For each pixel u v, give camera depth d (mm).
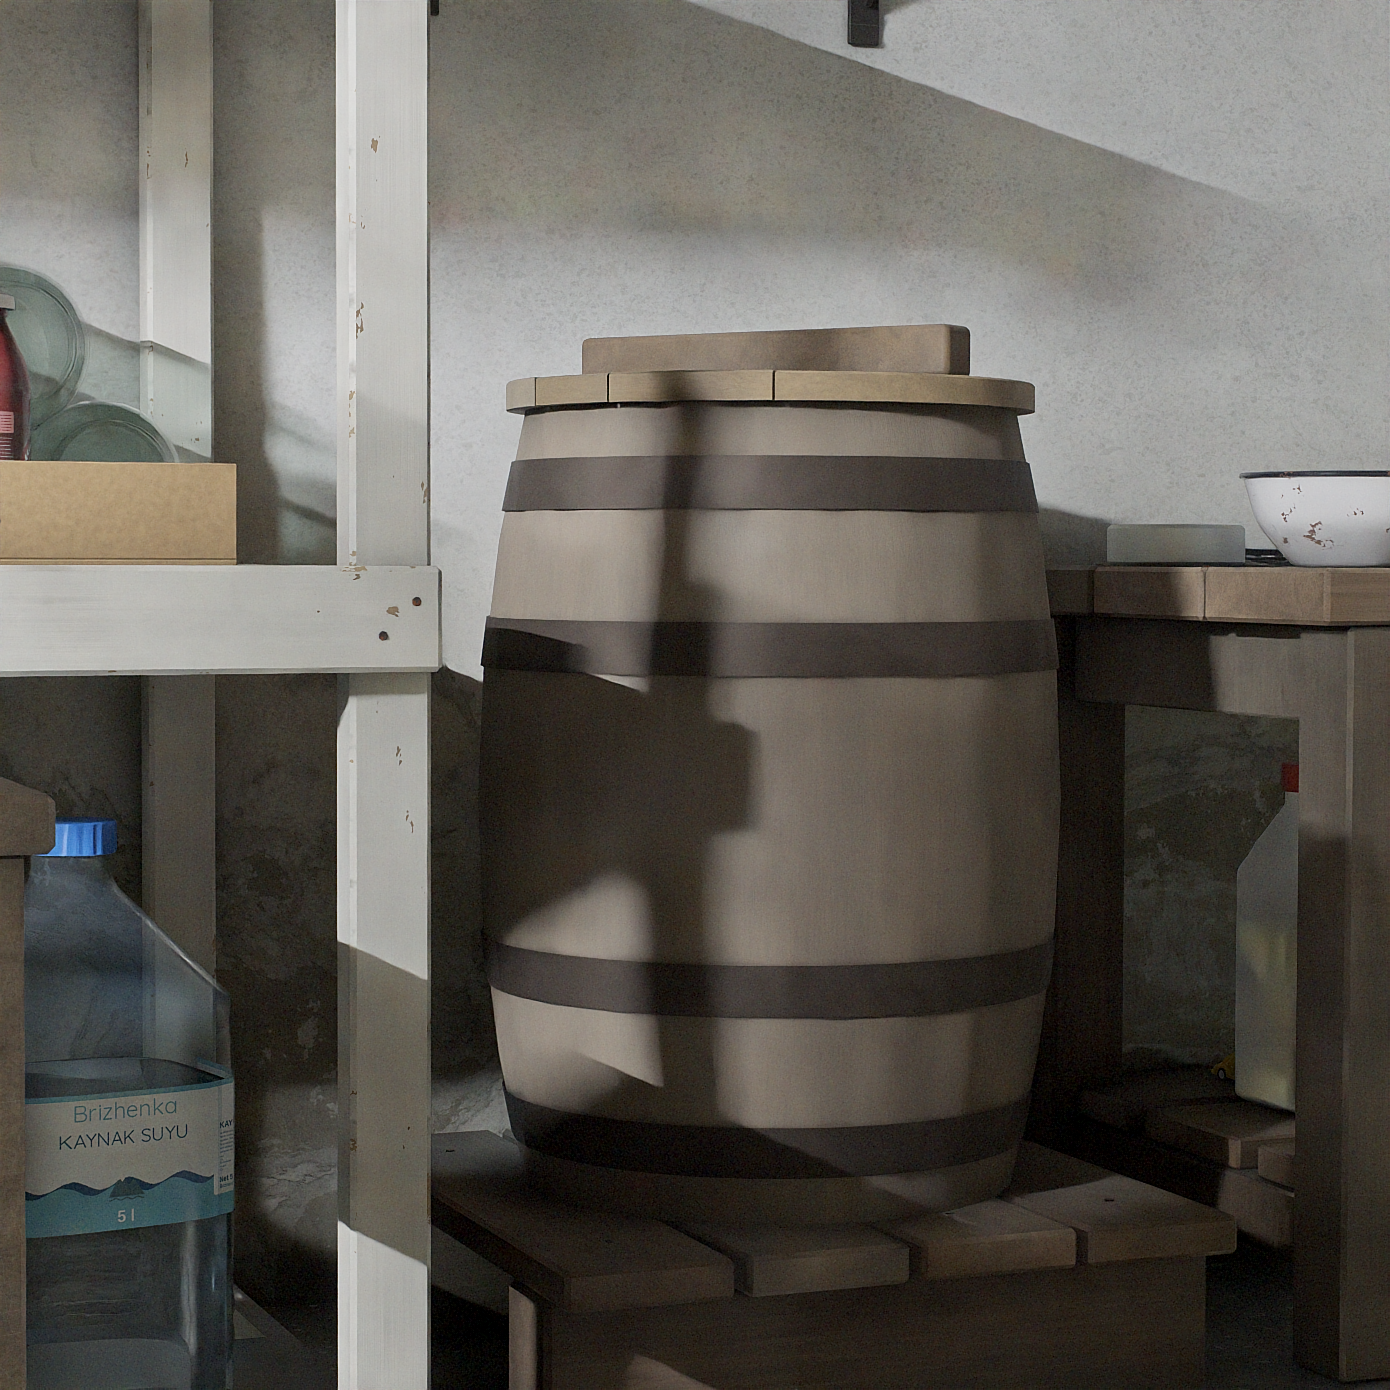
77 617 1627
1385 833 2041
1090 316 2461
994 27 2420
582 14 2296
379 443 1704
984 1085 1996
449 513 2274
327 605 1676
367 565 1704
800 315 2370
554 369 2299
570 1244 1898
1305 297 2532
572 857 1960
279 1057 2243
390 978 1718
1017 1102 2036
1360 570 2024
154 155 2143
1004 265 2431
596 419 1974
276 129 2216
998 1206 2012
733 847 1918
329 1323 2202
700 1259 1859
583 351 2151
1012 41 2426
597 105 2303
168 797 2163
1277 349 2524
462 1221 1998
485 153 2273
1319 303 2537
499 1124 2306
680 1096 1943
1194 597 2161
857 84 2380
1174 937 2510
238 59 2204
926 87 2401
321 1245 2260
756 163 2352
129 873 2198
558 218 2296
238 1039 2231
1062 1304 1983
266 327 2219
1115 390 2471
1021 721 1995
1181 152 2485
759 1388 1908
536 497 2004
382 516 1706
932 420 1963
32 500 1671
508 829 2010
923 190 2403
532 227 2289
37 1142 1706
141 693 2180
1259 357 2519
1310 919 2071
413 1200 1728
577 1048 1976
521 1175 2108
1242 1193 2178
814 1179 1949
